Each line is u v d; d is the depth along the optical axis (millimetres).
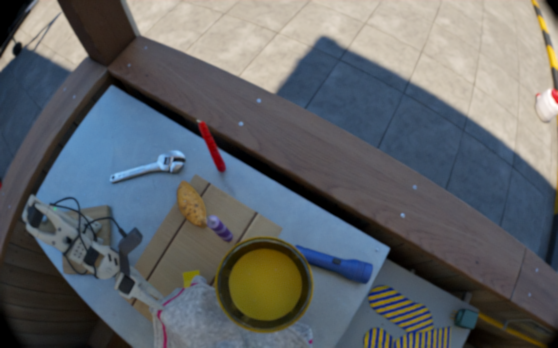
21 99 1979
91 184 670
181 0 2299
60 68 2068
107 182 673
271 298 479
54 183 668
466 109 1931
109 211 645
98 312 562
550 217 1644
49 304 921
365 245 633
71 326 1136
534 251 1560
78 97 741
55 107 732
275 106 723
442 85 1995
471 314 607
